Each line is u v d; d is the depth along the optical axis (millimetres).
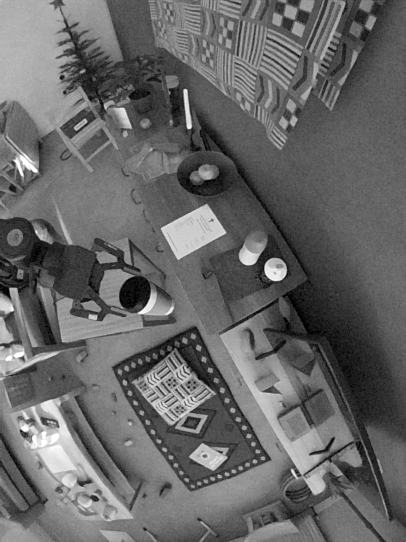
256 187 840
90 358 1437
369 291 488
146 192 859
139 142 930
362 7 101
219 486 1178
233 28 275
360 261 481
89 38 1227
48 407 941
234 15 242
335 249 564
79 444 932
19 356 956
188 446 1277
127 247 847
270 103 372
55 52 1152
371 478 337
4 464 865
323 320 826
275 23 202
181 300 1549
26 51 914
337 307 682
